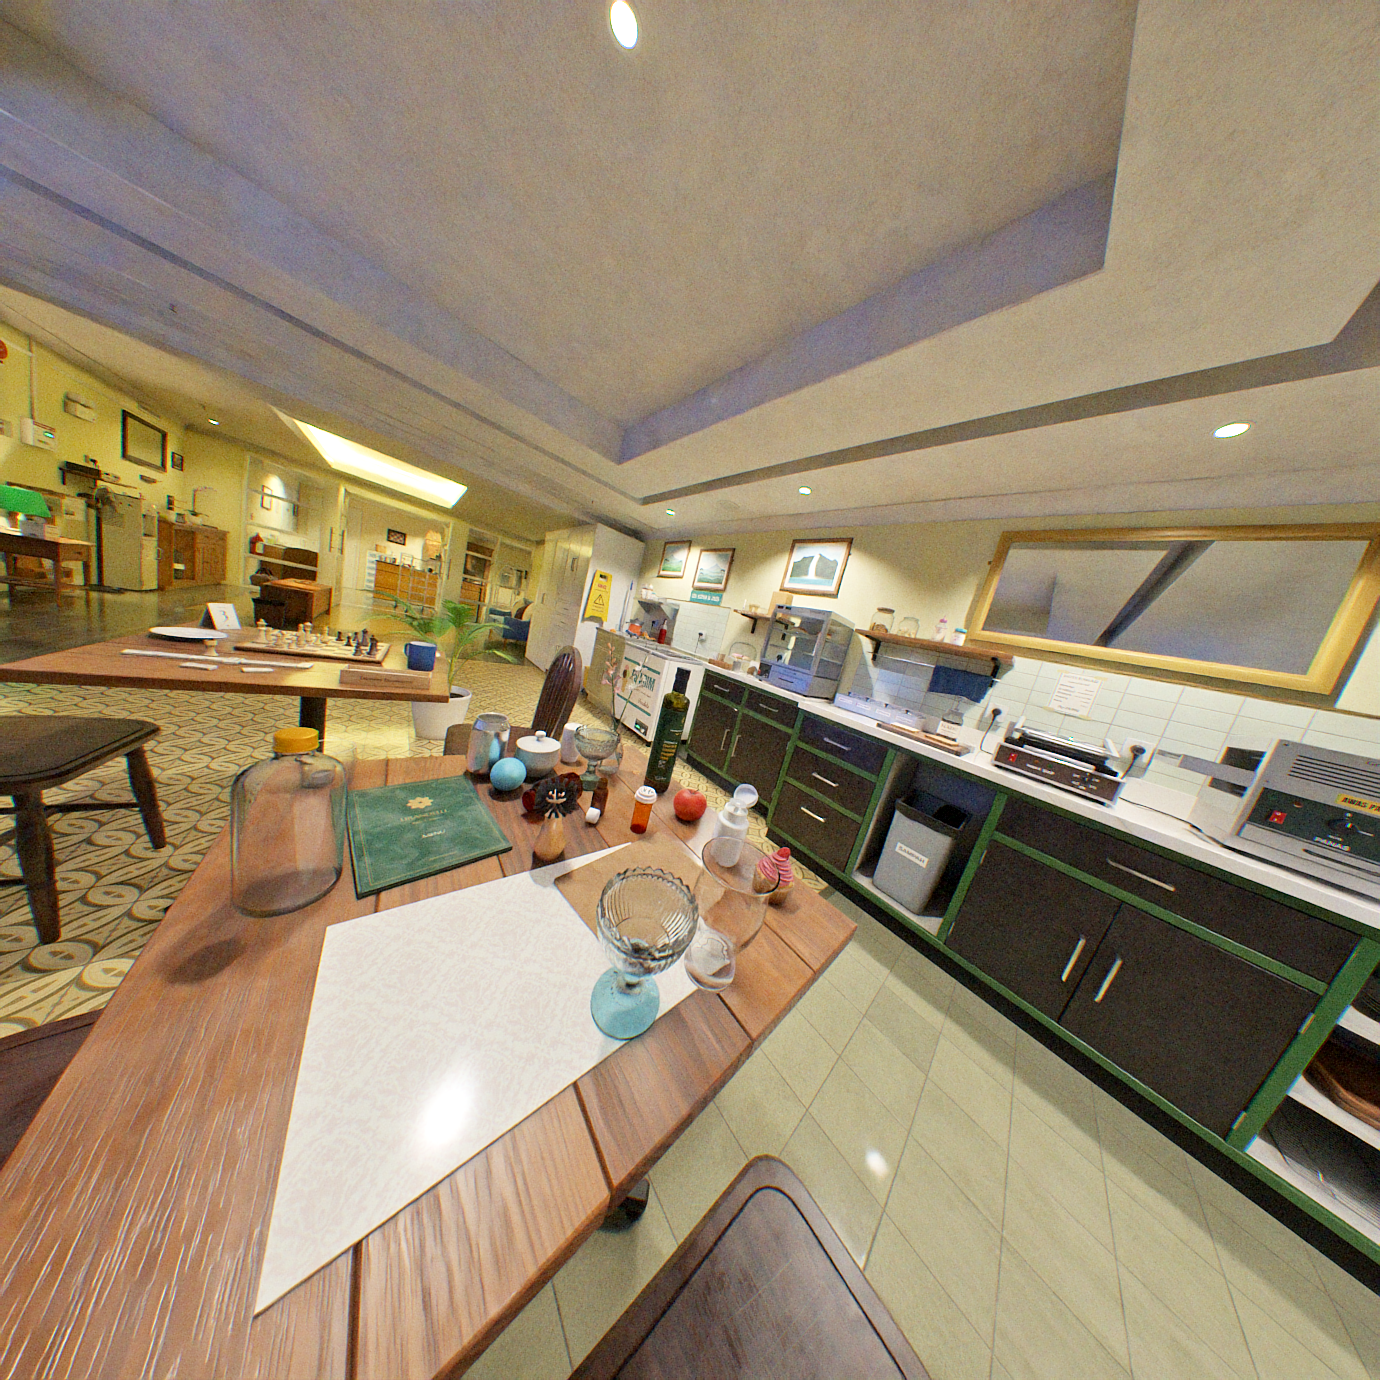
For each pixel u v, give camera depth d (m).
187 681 0.692
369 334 1.686
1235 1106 0.832
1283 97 0.488
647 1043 0.294
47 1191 0.157
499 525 7.032
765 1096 0.834
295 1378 0.135
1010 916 1.198
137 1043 0.213
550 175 1.056
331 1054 0.234
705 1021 0.323
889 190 0.901
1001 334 0.965
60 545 2.579
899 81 0.718
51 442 2.825
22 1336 0.127
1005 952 1.198
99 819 1.059
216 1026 0.231
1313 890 0.771
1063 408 1.200
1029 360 1.015
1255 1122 0.809
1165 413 1.052
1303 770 0.855
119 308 1.879
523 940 0.354
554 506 3.821
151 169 1.138
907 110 0.756
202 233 1.272
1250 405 0.950
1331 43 0.437
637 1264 0.558
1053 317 0.884
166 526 3.825
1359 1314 0.661
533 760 0.663
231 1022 0.236
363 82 0.922
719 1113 0.781
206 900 0.307
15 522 2.664
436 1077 0.237
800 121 0.817
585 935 0.378
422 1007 0.275
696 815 0.660
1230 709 1.215
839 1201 0.685
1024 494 1.645
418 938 0.327
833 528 2.486
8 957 0.699
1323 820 0.828
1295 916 0.799
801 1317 0.325
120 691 1.764
